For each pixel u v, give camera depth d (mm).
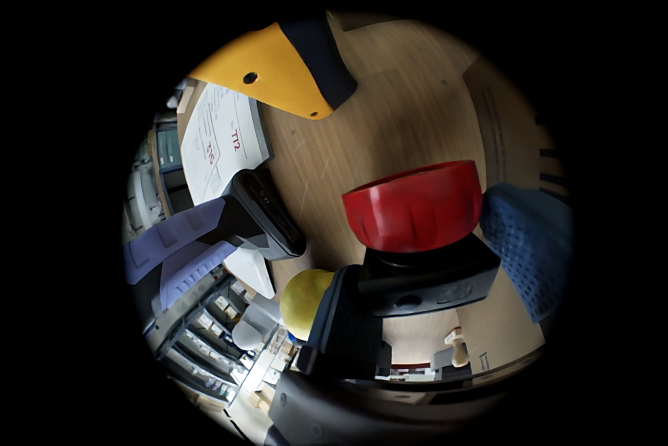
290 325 84
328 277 94
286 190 103
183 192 747
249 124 70
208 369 411
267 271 154
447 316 136
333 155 81
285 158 88
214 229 52
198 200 146
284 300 91
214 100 51
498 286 53
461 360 100
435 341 185
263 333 202
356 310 54
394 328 175
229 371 673
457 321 139
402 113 56
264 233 88
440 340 180
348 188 90
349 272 64
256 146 80
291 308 84
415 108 52
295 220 116
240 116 65
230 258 150
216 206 55
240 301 1321
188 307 624
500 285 51
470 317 87
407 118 57
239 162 91
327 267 135
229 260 157
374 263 55
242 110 62
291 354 2070
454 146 56
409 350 231
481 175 58
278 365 2056
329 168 86
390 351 212
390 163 75
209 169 102
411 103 50
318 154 82
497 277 56
